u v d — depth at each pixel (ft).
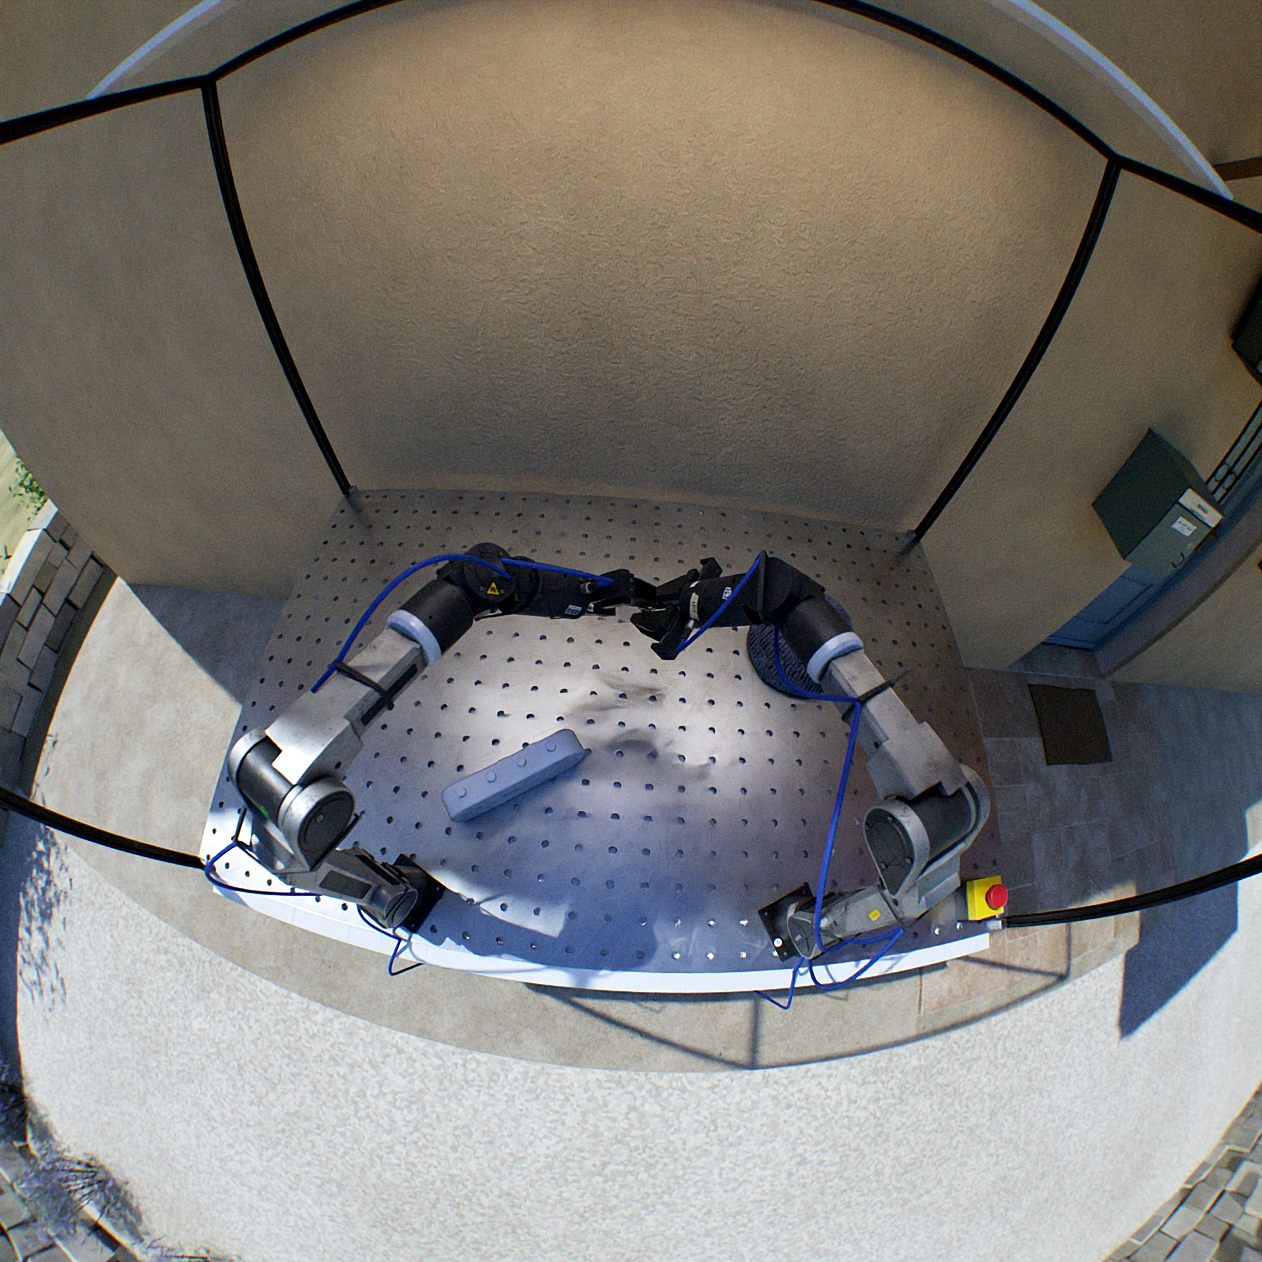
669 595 1.931
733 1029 3.334
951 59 0.616
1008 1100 2.526
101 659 4.958
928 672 2.645
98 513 4.083
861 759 2.342
